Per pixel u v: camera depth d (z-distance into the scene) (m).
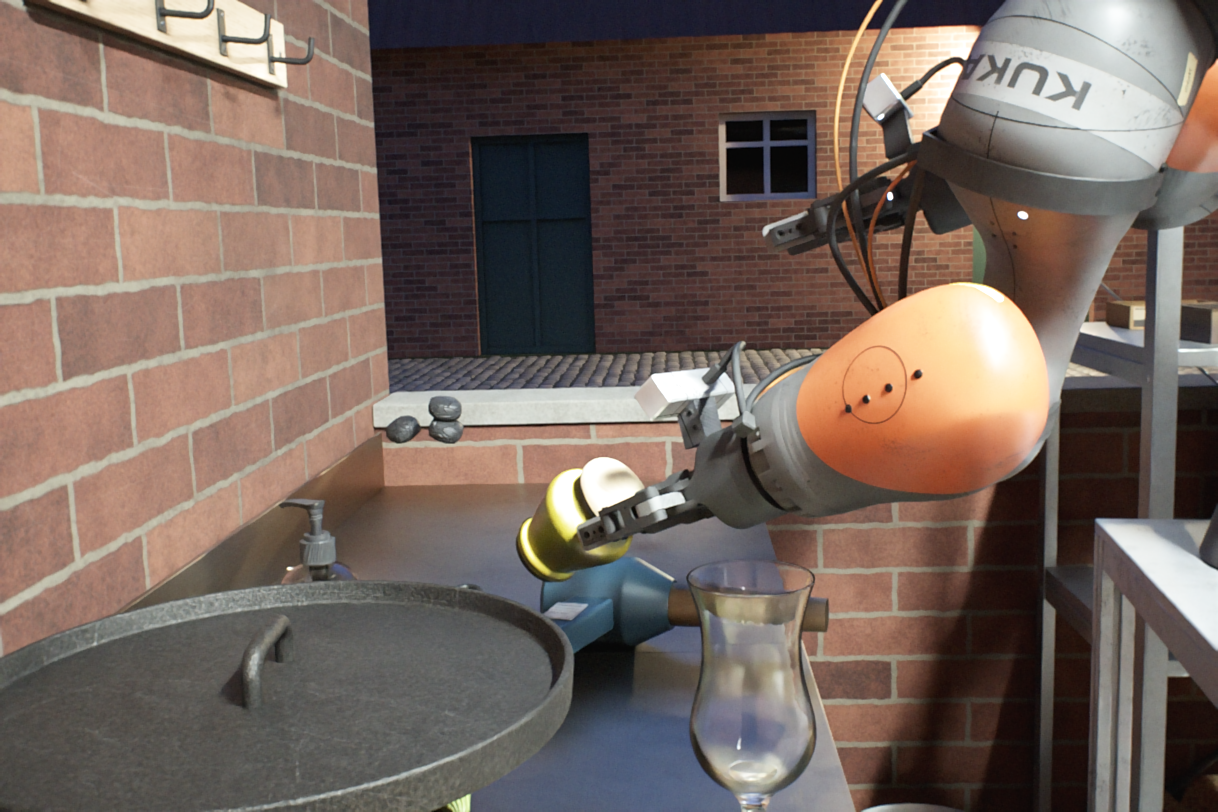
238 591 0.783
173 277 1.215
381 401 2.021
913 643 2.010
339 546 1.581
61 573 0.982
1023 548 1.979
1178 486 1.953
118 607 1.080
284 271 1.560
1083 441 1.949
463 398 2.028
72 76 1.019
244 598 0.784
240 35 1.370
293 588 0.793
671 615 1.133
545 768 0.906
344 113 1.864
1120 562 1.334
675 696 1.038
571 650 0.653
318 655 0.678
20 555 0.922
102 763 0.552
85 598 1.021
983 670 2.011
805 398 0.779
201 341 1.283
